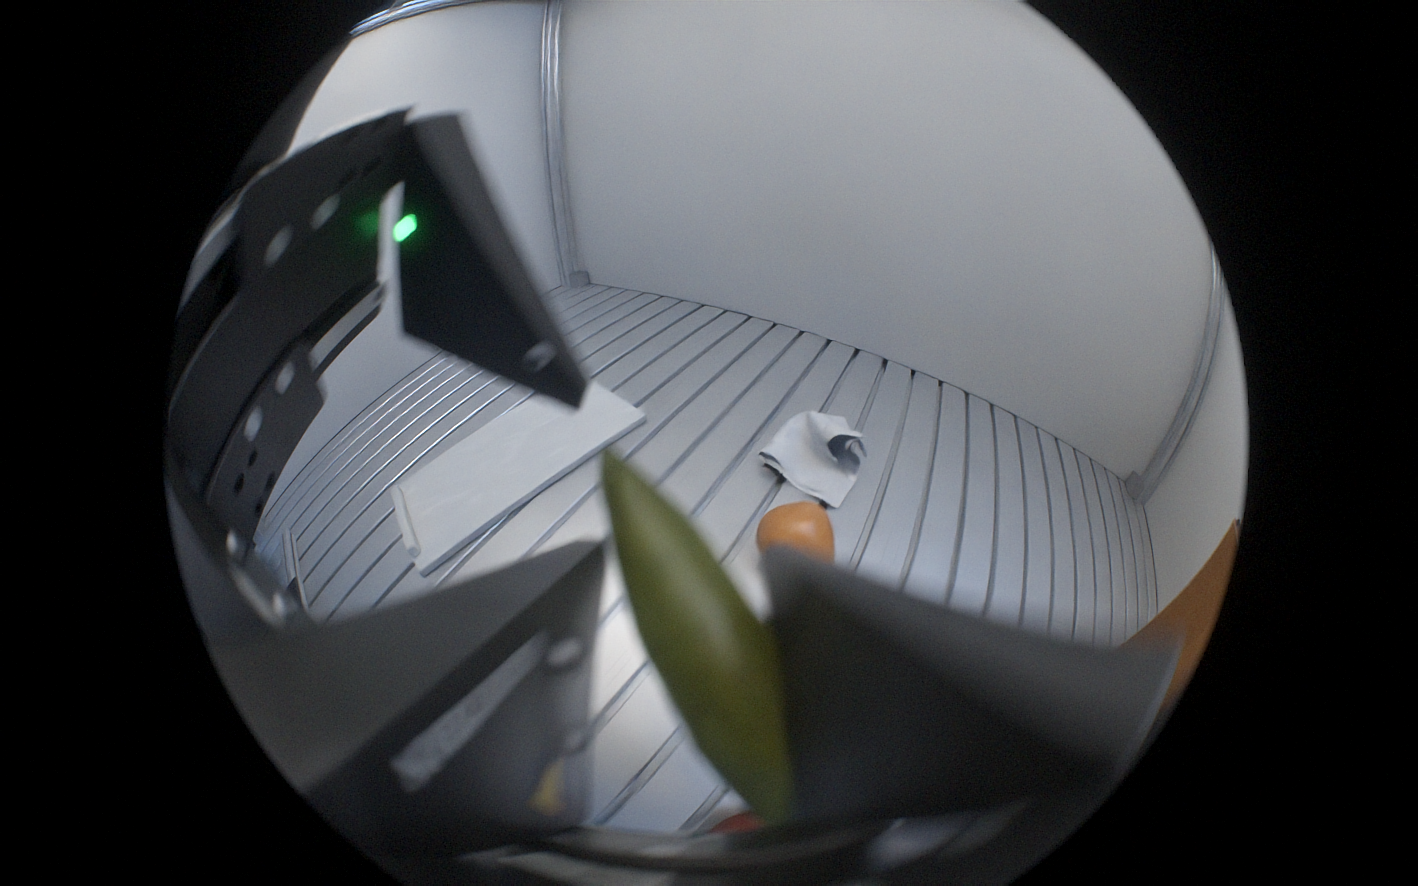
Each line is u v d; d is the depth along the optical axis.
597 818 0.150
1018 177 0.257
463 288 0.075
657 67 0.408
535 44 0.369
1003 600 0.259
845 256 0.517
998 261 0.365
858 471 0.393
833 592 0.051
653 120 0.502
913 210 0.403
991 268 0.379
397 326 0.533
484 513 0.343
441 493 0.359
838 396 0.503
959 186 0.333
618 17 0.319
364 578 0.269
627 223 0.700
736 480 0.395
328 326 0.058
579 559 0.063
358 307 0.068
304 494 0.346
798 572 0.068
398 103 0.235
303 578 0.235
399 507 0.318
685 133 0.499
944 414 0.476
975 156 0.283
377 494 0.365
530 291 0.081
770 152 0.460
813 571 0.061
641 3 0.280
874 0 0.145
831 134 0.389
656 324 0.671
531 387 0.100
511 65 0.377
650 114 0.494
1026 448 0.418
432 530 0.320
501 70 0.370
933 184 0.357
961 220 0.366
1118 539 0.261
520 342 0.088
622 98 0.486
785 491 0.383
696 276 0.703
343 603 0.235
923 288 0.472
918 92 0.260
